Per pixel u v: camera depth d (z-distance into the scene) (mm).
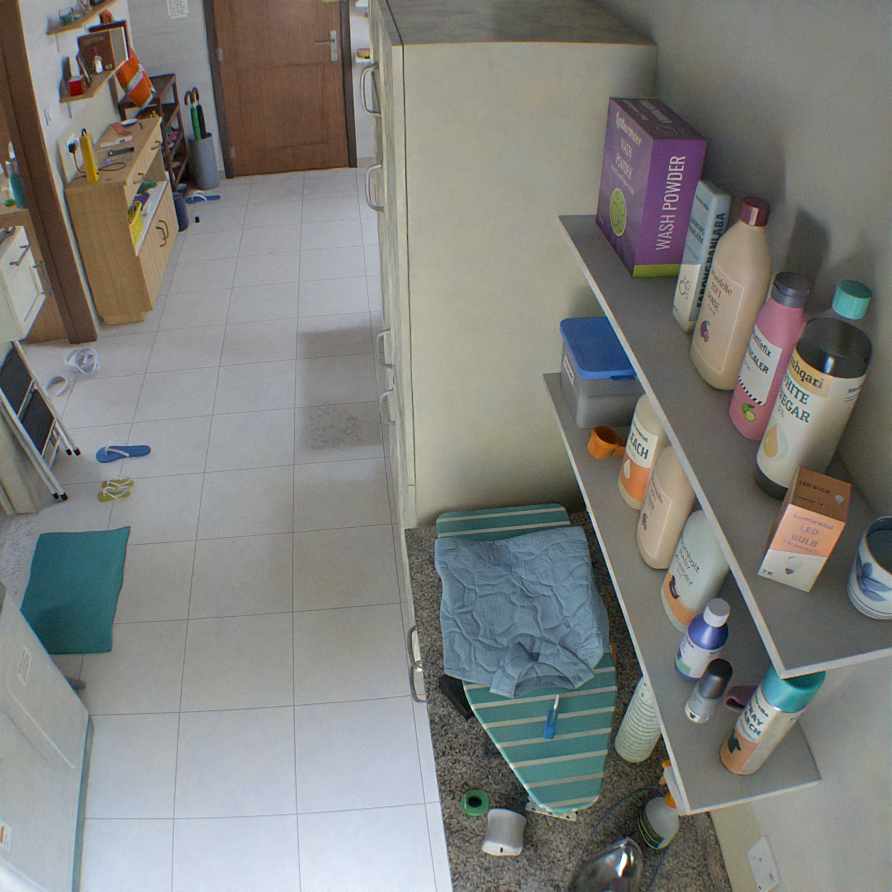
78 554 3045
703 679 979
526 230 1510
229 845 2203
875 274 784
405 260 1528
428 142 1360
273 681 2647
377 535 3141
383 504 3265
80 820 2146
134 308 4252
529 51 1258
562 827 1404
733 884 1235
